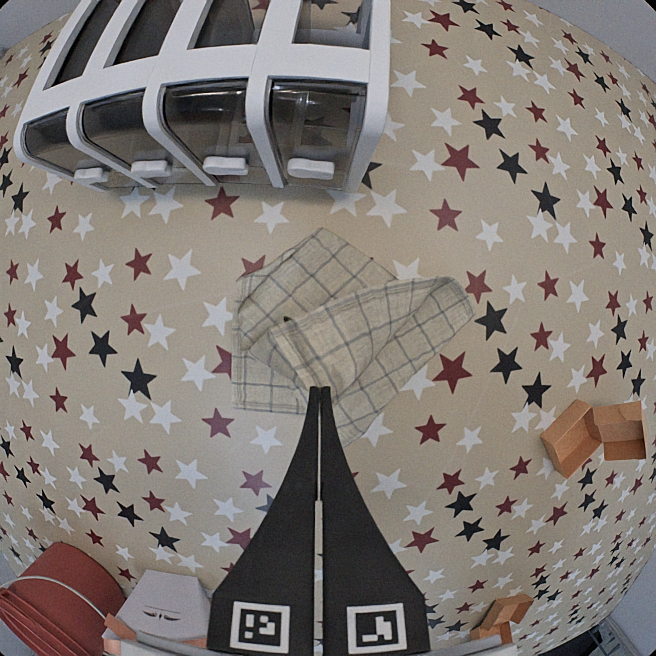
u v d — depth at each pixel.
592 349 0.323
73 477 0.324
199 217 0.295
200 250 0.299
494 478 0.337
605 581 0.395
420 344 0.308
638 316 0.321
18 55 0.237
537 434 0.333
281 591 0.092
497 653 0.061
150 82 0.136
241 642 0.073
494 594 0.367
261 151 0.194
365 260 0.292
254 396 0.315
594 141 0.292
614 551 0.379
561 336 0.320
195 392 0.314
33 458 0.320
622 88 0.279
